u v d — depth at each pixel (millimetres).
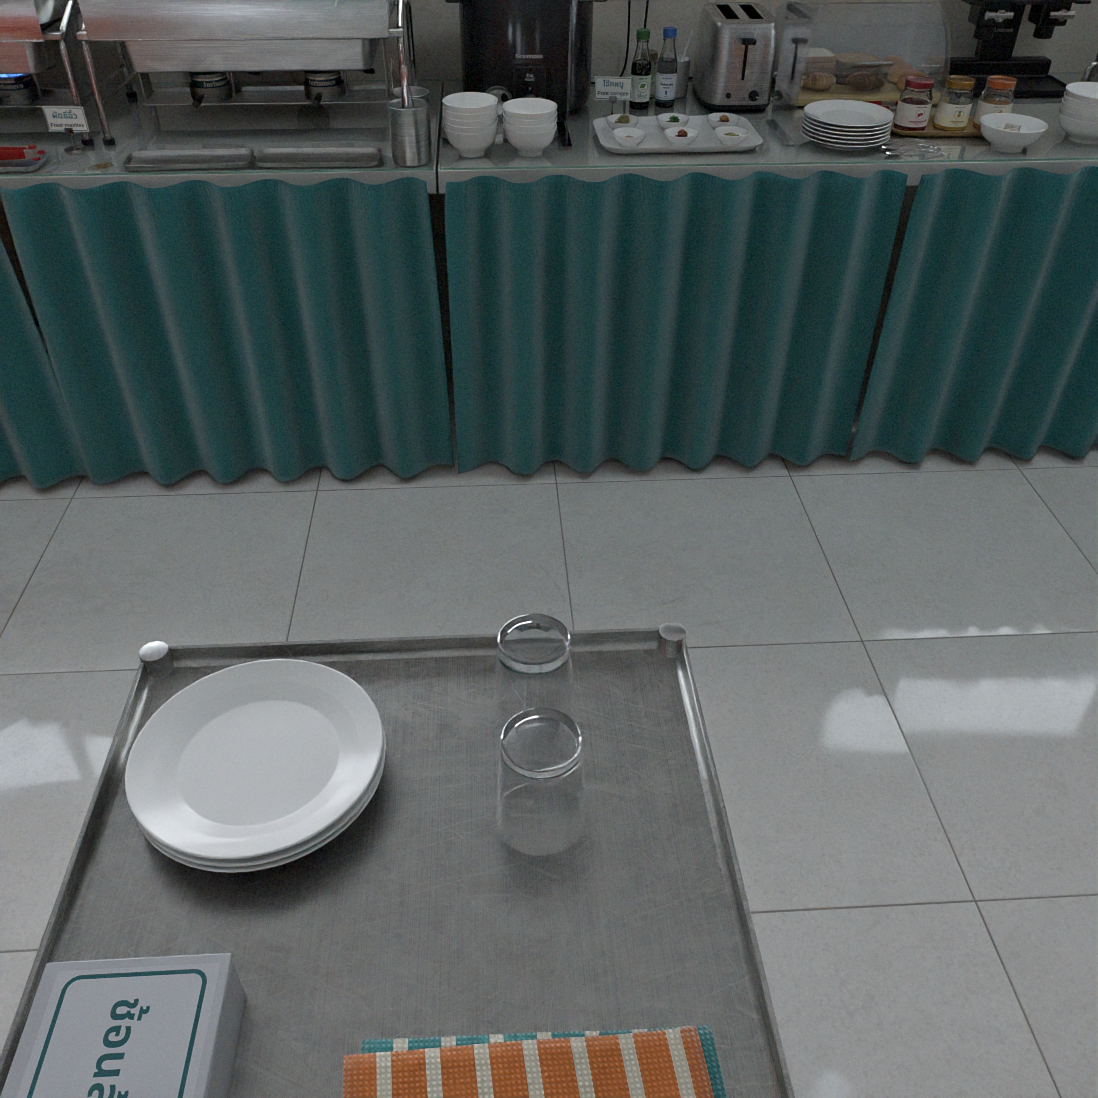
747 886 1622
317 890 705
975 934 1559
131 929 681
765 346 2295
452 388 2858
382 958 666
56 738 1856
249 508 2411
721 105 2365
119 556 2267
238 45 2090
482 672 870
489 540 2318
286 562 2254
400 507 2416
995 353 2351
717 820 747
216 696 804
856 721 1896
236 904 696
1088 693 1954
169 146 2177
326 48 2105
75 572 2223
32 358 2262
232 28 2023
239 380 2337
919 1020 1454
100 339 2249
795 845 1683
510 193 2043
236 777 749
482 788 774
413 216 2105
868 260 2227
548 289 2227
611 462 2570
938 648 2049
